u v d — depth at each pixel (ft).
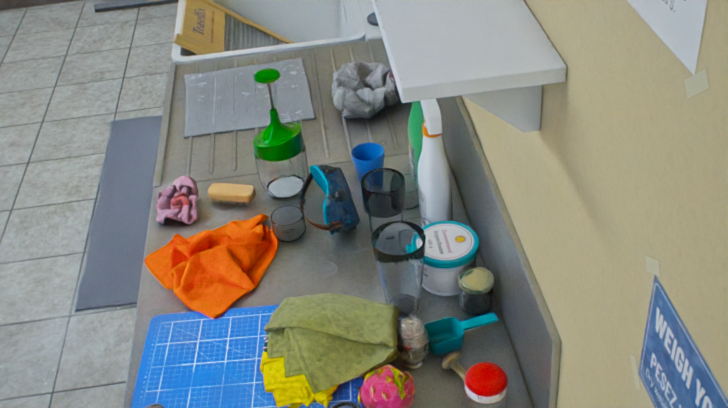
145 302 4.950
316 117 6.463
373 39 7.424
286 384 4.234
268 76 5.150
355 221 5.208
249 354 4.544
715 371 2.122
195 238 5.247
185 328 4.737
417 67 3.062
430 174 4.951
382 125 6.301
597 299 3.019
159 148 6.230
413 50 3.167
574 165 3.075
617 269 2.759
